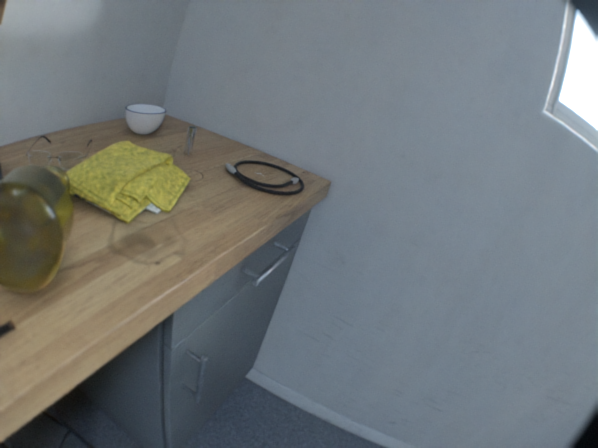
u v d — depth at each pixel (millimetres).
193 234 469
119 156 513
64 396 884
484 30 544
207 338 614
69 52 592
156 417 634
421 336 878
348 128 785
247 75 850
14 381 186
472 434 899
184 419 720
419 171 742
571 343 645
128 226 438
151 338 486
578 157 527
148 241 424
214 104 926
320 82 773
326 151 830
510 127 601
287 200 657
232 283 604
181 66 930
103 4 590
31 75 526
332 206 874
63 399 872
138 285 350
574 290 614
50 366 219
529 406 761
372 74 710
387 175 781
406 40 642
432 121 687
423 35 619
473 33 561
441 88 649
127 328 308
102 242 391
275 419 1124
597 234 544
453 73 623
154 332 474
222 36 837
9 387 178
